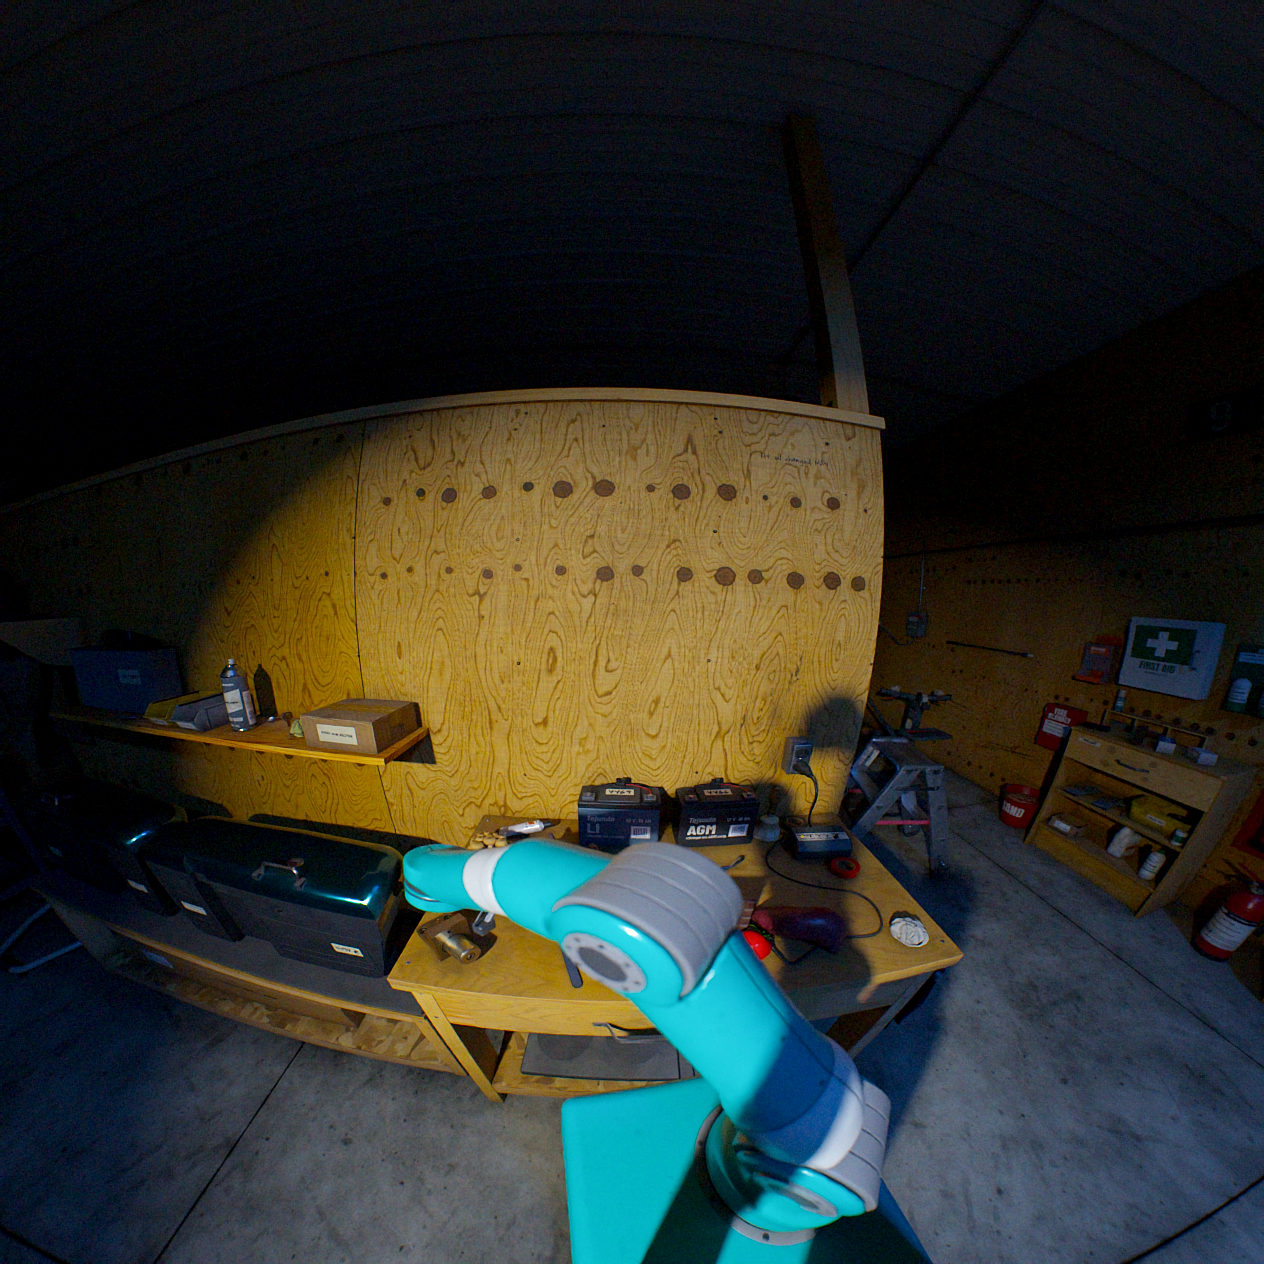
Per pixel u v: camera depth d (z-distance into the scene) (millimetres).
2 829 897
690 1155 185
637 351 2117
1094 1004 637
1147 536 1222
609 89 447
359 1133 444
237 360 1572
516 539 804
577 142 624
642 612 843
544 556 814
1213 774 783
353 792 937
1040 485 1829
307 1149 377
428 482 770
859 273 1163
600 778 928
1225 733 891
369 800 942
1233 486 791
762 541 812
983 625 2513
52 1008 450
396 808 947
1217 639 917
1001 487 2159
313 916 563
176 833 605
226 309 1128
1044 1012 674
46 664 740
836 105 436
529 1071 588
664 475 779
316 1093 516
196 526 763
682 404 741
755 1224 117
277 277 1033
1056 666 1868
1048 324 1125
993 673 2412
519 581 825
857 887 647
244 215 672
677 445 763
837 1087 131
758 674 876
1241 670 843
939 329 1427
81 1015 472
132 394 1544
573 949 165
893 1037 739
